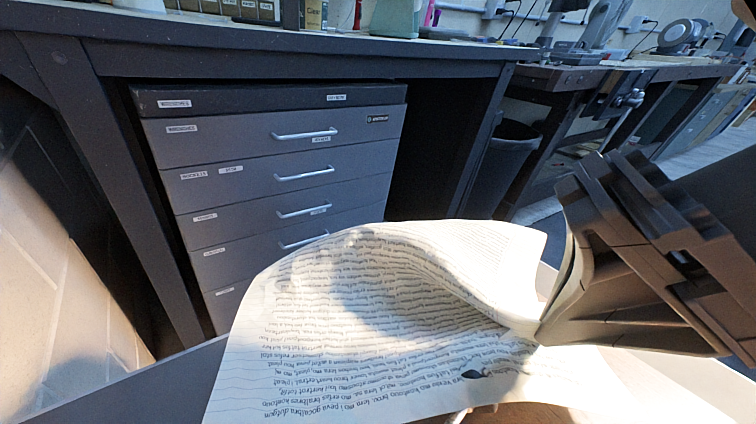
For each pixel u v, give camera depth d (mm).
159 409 189
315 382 203
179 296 817
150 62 502
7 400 357
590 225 126
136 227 642
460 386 178
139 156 972
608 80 1376
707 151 4020
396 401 179
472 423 197
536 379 184
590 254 134
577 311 175
